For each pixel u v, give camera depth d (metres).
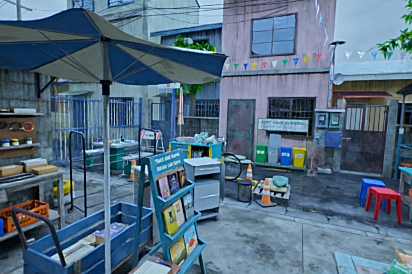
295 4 6.354
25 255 1.559
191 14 12.060
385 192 3.350
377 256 2.459
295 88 6.509
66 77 1.811
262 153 6.453
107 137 1.391
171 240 1.644
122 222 2.401
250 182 3.906
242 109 7.112
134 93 8.897
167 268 1.538
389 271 1.007
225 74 7.205
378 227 3.115
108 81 1.349
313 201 3.999
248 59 6.995
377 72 6.462
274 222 3.169
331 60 5.840
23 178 2.328
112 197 3.902
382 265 1.491
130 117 9.060
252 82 6.995
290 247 2.577
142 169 1.712
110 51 1.516
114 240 1.731
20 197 2.716
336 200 4.081
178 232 1.780
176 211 1.872
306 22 6.275
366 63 8.405
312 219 3.297
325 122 5.845
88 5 9.556
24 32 1.019
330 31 6.057
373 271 1.430
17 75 2.612
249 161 6.831
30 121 2.751
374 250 2.569
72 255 1.638
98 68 1.751
